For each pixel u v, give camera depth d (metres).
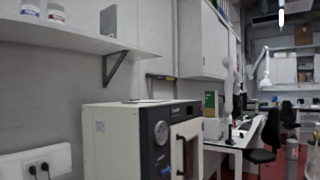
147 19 1.535
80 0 0.998
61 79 0.913
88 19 1.049
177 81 1.895
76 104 0.988
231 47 2.849
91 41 0.815
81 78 1.016
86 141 0.901
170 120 0.775
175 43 1.870
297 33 4.847
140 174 0.671
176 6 1.886
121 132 0.729
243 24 5.738
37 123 0.804
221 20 2.404
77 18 0.986
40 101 0.818
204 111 2.305
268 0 5.107
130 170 0.704
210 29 1.991
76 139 0.984
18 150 0.722
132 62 1.377
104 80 1.145
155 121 0.681
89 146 0.884
